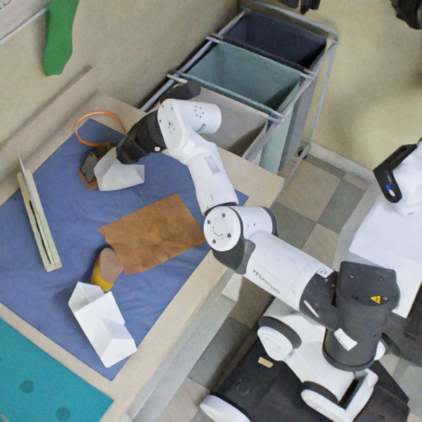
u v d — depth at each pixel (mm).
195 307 1108
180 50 1844
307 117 2388
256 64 1839
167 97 1038
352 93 2124
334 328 771
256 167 1328
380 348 1104
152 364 1032
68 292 1115
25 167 1311
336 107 2238
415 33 1715
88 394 983
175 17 1687
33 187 1244
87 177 1265
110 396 988
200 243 1194
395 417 1484
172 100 971
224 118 1748
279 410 1683
